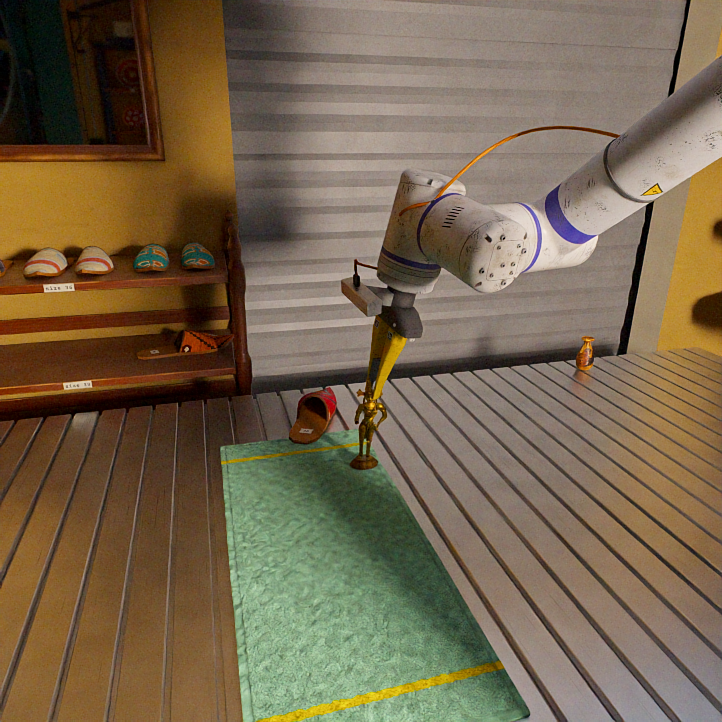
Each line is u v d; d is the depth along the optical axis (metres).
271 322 1.920
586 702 0.611
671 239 1.993
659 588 0.769
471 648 0.672
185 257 1.358
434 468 1.056
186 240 1.565
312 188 1.790
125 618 0.735
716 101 0.548
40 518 0.912
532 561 0.819
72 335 1.579
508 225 0.702
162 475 1.031
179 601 0.747
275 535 0.867
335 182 1.797
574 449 1.121
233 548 0.839
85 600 0.748
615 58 1.873
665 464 1.068
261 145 1.701
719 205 1.953
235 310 1.344
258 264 1.839
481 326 2.125
